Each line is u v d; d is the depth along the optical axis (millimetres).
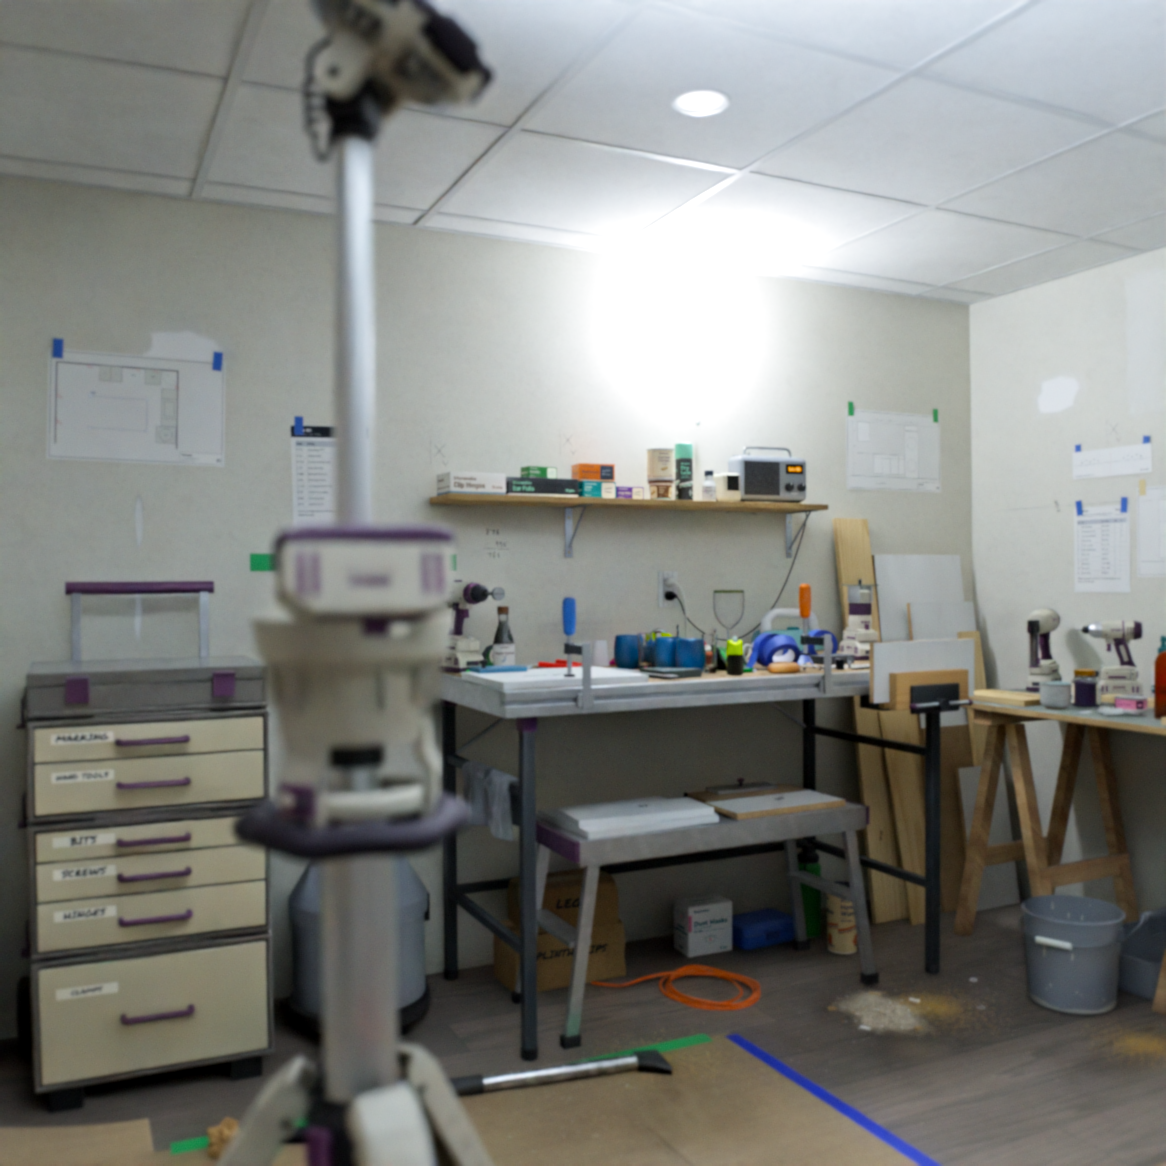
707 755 3529
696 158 2615
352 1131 984
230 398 2895
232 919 2426
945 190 2829
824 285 3741
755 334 3617
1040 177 2729
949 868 3685
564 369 3317
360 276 1037
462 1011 2850
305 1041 2659
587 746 3344
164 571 2822
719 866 3547
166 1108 2306
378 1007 1028
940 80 2186
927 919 3103
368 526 956
